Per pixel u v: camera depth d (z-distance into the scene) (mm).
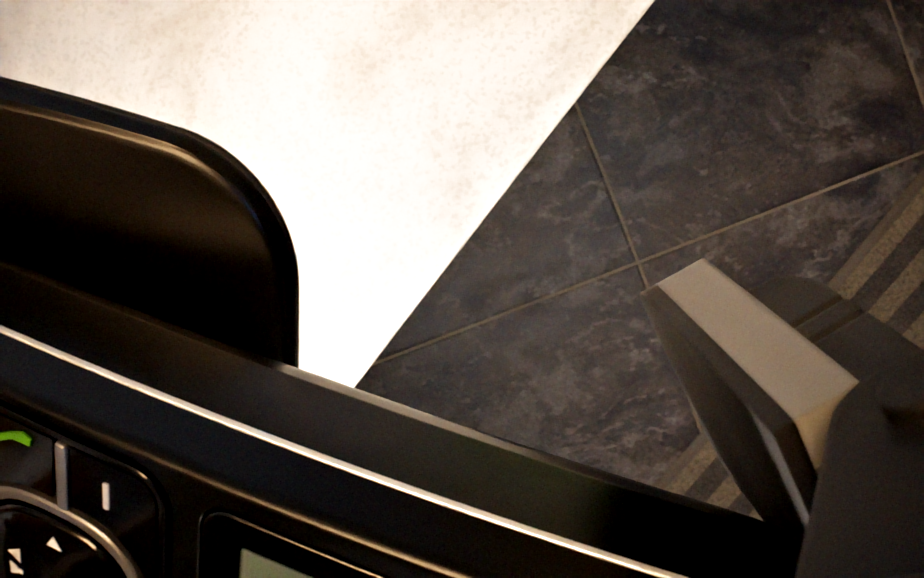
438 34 430
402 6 428
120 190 113
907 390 60
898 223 1330
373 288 457
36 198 115
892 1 1267
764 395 73
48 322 103
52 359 98
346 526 87
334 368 466
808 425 68
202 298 117
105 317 105
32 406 94
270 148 445
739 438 86
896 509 54
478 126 438
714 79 1307
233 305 117
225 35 435
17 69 444
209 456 91
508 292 1389
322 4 430
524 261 1378
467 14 427
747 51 1296
